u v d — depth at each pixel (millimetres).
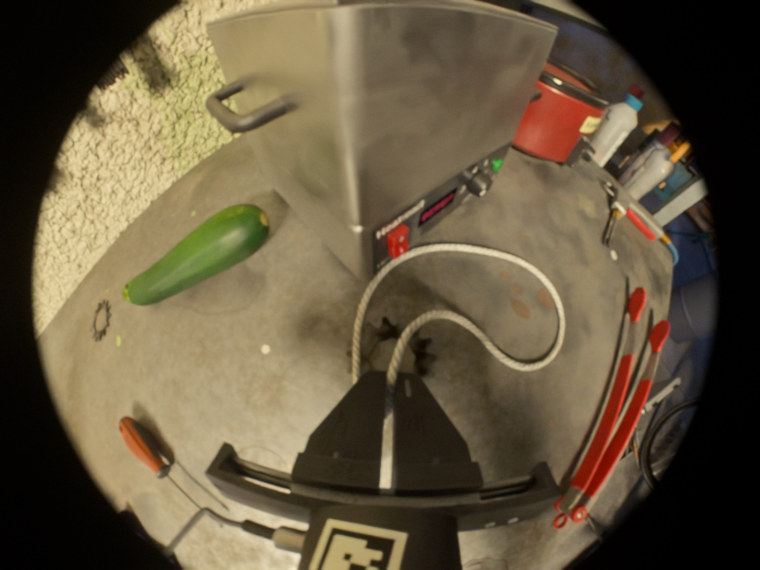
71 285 197
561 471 135
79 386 148
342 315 194
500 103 113
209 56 172
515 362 173
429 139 102
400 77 62
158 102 170
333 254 215
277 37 50
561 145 222
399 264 211
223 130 279
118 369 164
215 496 128
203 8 121
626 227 241
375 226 133
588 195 259
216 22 68
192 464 138
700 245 1374
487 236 223
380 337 185
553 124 200
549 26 71
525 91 119
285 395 170
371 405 120
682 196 191
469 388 172
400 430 104
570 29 311
